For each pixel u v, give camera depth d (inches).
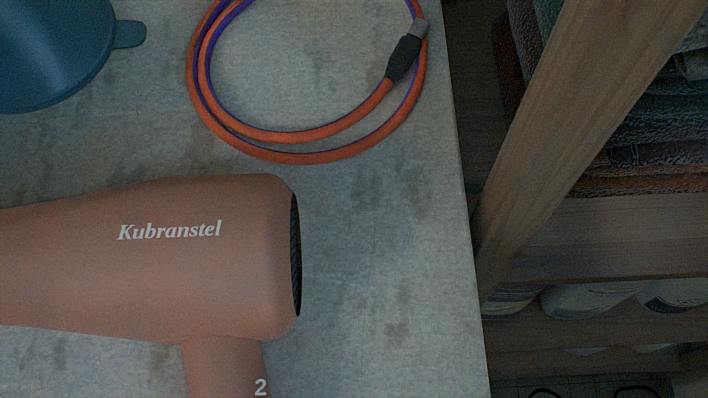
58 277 10.42
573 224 18.67
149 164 14.40
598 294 25.66
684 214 18.75
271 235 10.36
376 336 12.74
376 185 14.10
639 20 7.04
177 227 10.32
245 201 10.61
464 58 21.14
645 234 18.51
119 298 10.33
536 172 10.78
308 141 14.40
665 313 30.03
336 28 15.89
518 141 10.94
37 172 14.36
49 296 10.53
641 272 18.04
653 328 30.23
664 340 29.99
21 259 10.54
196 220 10.39
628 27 7.15
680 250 18.29
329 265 13.36
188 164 14.39
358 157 14.39
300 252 12.99
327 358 12.58
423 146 14.48
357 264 13.36
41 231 10.67
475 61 21.08
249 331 10.81
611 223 18.67
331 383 12.38
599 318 30.47
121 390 12.38
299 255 13.02
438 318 12.87
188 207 10.53
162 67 15.48
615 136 15.70
